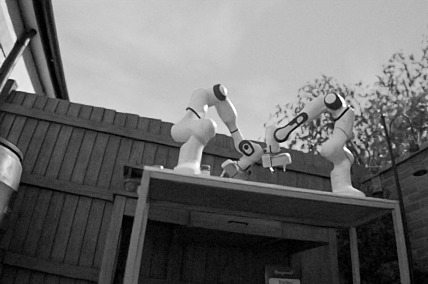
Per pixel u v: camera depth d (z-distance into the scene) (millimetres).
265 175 2594
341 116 1667
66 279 1811
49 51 2796
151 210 1585
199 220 1613
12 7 2094
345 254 2277
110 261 1404
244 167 1888
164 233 2051
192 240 2003
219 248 2203
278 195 1263
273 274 1840
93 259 1921
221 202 1498
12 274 1716
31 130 2192
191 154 1444
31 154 2114
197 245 2166
